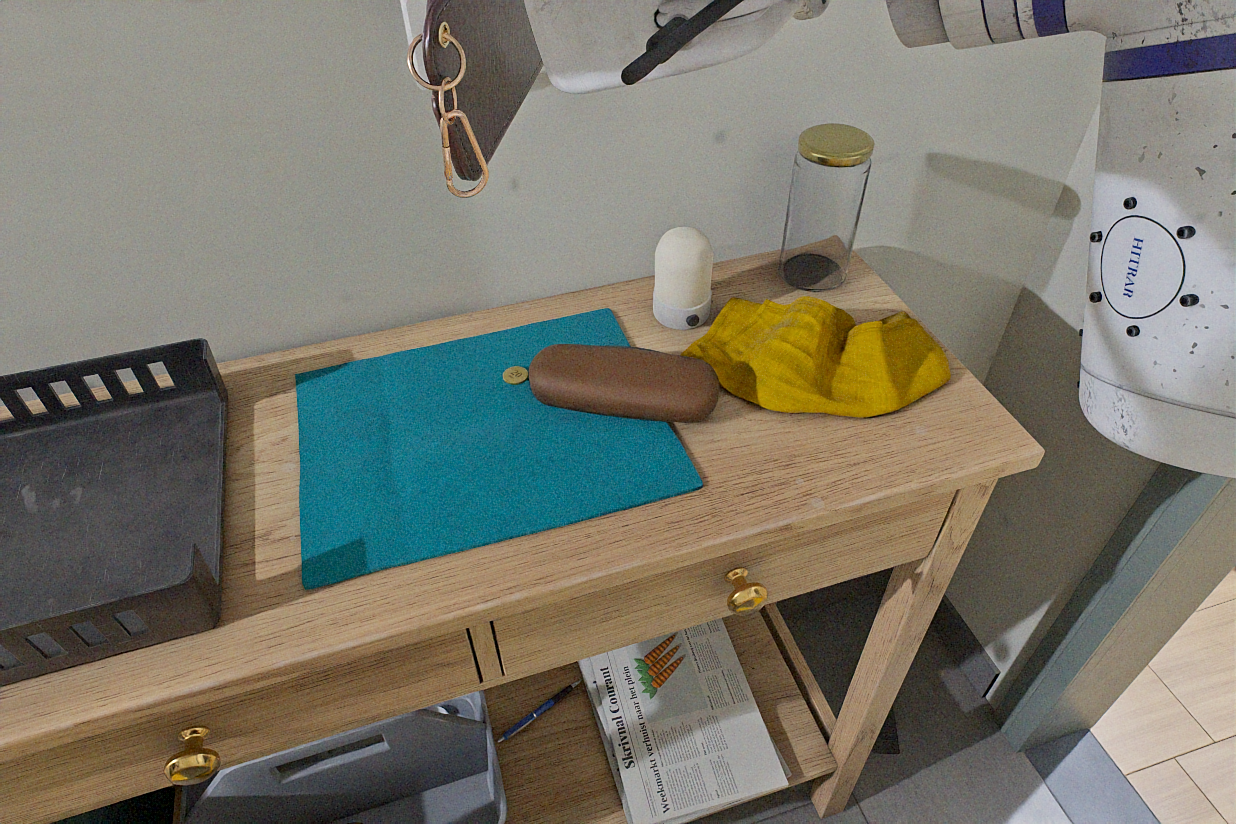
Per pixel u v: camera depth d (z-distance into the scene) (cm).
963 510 70.9
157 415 69.3
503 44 36.9
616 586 62.4
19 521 61.5
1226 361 23.7
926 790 123.9
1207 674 136.5
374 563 58.0
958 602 135.3
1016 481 114.4
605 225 79.1
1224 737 129.1
